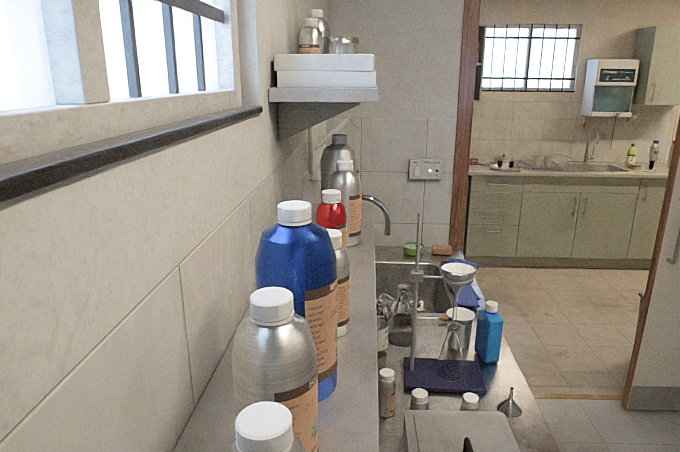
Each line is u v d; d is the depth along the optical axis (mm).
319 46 1103
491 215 4261
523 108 4545
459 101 2145
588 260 4401
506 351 1430
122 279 373
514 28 4380
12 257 255
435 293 2081
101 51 393
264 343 375
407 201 2299
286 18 1071
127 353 382
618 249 4288
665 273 2274
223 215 634
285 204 509
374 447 475
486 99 4549
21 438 262
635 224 4212
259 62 821
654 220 4192
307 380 393
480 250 4362
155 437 435
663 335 2369
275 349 374
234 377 396
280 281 490
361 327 705
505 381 1288
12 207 254
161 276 445
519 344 3159
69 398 306
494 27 4372
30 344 269
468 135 2186
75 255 312
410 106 2170
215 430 497
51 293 288
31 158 300
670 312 2331
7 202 250
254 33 795
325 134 1936
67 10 354
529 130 4601
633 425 2405
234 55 775
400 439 1082
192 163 519
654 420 2438
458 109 2155
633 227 4221
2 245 247
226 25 756
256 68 811
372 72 896
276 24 960
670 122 4504
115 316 363
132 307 390
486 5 4309
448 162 2234
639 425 2404
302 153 1372
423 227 2333
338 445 478
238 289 715
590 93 4314
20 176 252
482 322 1367
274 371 375
